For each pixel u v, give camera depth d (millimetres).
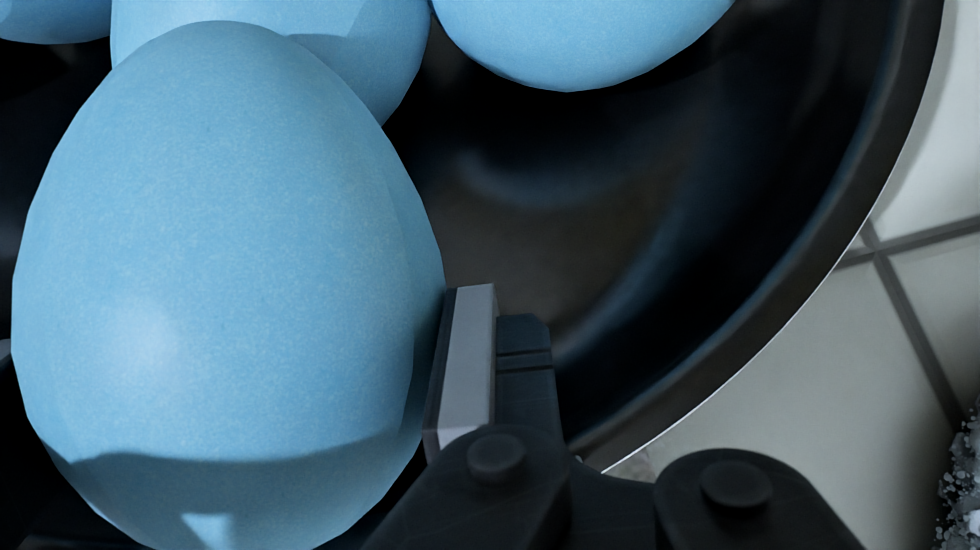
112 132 84
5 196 167
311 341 80
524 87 171
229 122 84
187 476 79
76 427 80
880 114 126
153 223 78
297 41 120
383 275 87
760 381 151
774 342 154
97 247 78
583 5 124
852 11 149
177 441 78
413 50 139
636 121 167
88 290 78
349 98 100
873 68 133
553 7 125
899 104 125
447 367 79
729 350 113
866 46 139
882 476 145
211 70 89
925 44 128
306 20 120
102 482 82
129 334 76
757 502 50
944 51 173
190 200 79
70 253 79
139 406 76
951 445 143
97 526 117
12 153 171
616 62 136
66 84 176
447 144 167
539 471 59
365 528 108
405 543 53
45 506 101
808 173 137
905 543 141
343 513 92
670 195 161
